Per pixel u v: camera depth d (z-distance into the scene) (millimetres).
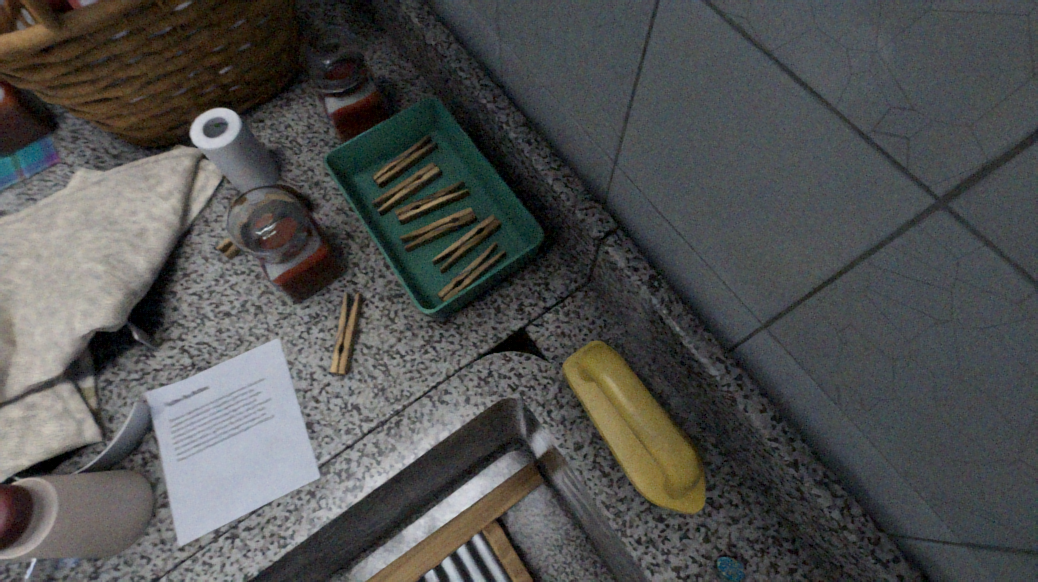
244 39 471
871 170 199
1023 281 174
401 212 479
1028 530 231
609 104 331
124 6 375
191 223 493
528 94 428
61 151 529
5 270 438
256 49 484
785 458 327
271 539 391
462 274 455
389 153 509
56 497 329
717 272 332
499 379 433
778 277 283
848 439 311
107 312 400
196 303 464
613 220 392
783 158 233
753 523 389
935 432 247
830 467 346
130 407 430
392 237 481
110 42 397
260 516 397
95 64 405
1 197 509
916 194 189
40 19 352
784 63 205
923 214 192
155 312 461
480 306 458
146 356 446
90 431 410
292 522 395
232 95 514
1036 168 152
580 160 413
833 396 300
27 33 359
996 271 179
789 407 349
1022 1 135
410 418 423
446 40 463
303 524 394
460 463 555
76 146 531
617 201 397
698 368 361
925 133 174
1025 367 190
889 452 285
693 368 368
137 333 427
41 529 320
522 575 547
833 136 205
